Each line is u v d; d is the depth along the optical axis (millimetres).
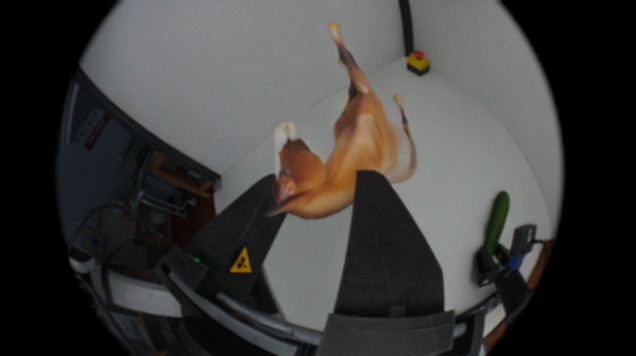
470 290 151
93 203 691
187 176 2397
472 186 244
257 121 491
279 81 418
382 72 489
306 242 359
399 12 311
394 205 61
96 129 899
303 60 393
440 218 260
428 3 194
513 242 75
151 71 203
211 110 386
